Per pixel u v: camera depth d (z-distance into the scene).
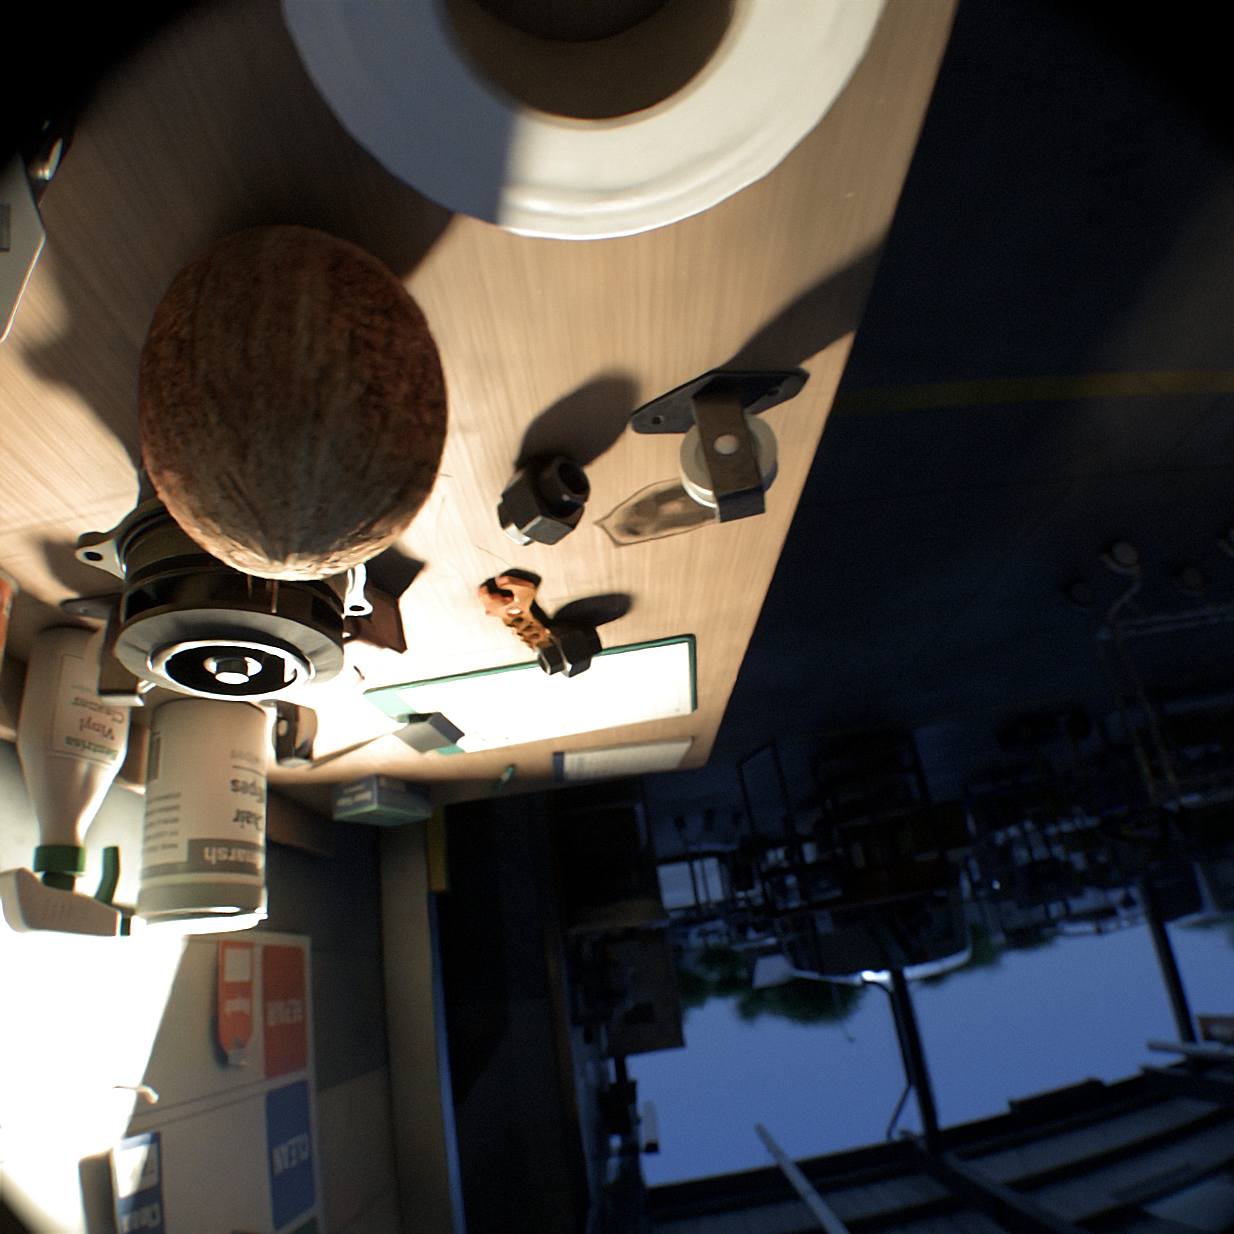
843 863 7.801
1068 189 1.086
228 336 0.197
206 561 0.319
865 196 0.273
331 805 1.027
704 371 0.356
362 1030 1.151
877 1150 7.317
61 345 0.272
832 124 0.243
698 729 0.942
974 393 1.569
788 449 0.424
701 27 0.180
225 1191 0.659
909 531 2.120
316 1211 0.836
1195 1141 6.483
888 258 1.201
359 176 0.237
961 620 2.847
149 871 0.561
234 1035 0.720
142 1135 0.536
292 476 0.209
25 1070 0.447
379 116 0.175
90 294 0.254
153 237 0.240
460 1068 3.761
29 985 0.474
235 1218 0.662
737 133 0.196
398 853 1.375
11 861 0.496
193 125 0.205
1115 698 2.399
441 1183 1.160
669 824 6.353
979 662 3.384
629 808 4.399
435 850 1.375
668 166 0.203
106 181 0.214
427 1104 1.209
